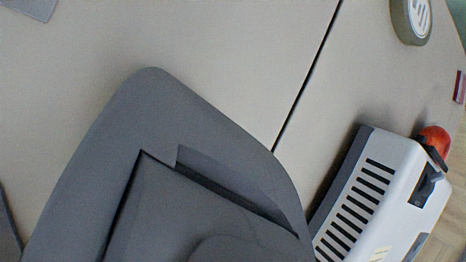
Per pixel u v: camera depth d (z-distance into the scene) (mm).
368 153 254
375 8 260
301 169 276
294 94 244
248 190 80
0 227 152
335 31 244
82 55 161
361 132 271
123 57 174
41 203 173
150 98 68
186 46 191
